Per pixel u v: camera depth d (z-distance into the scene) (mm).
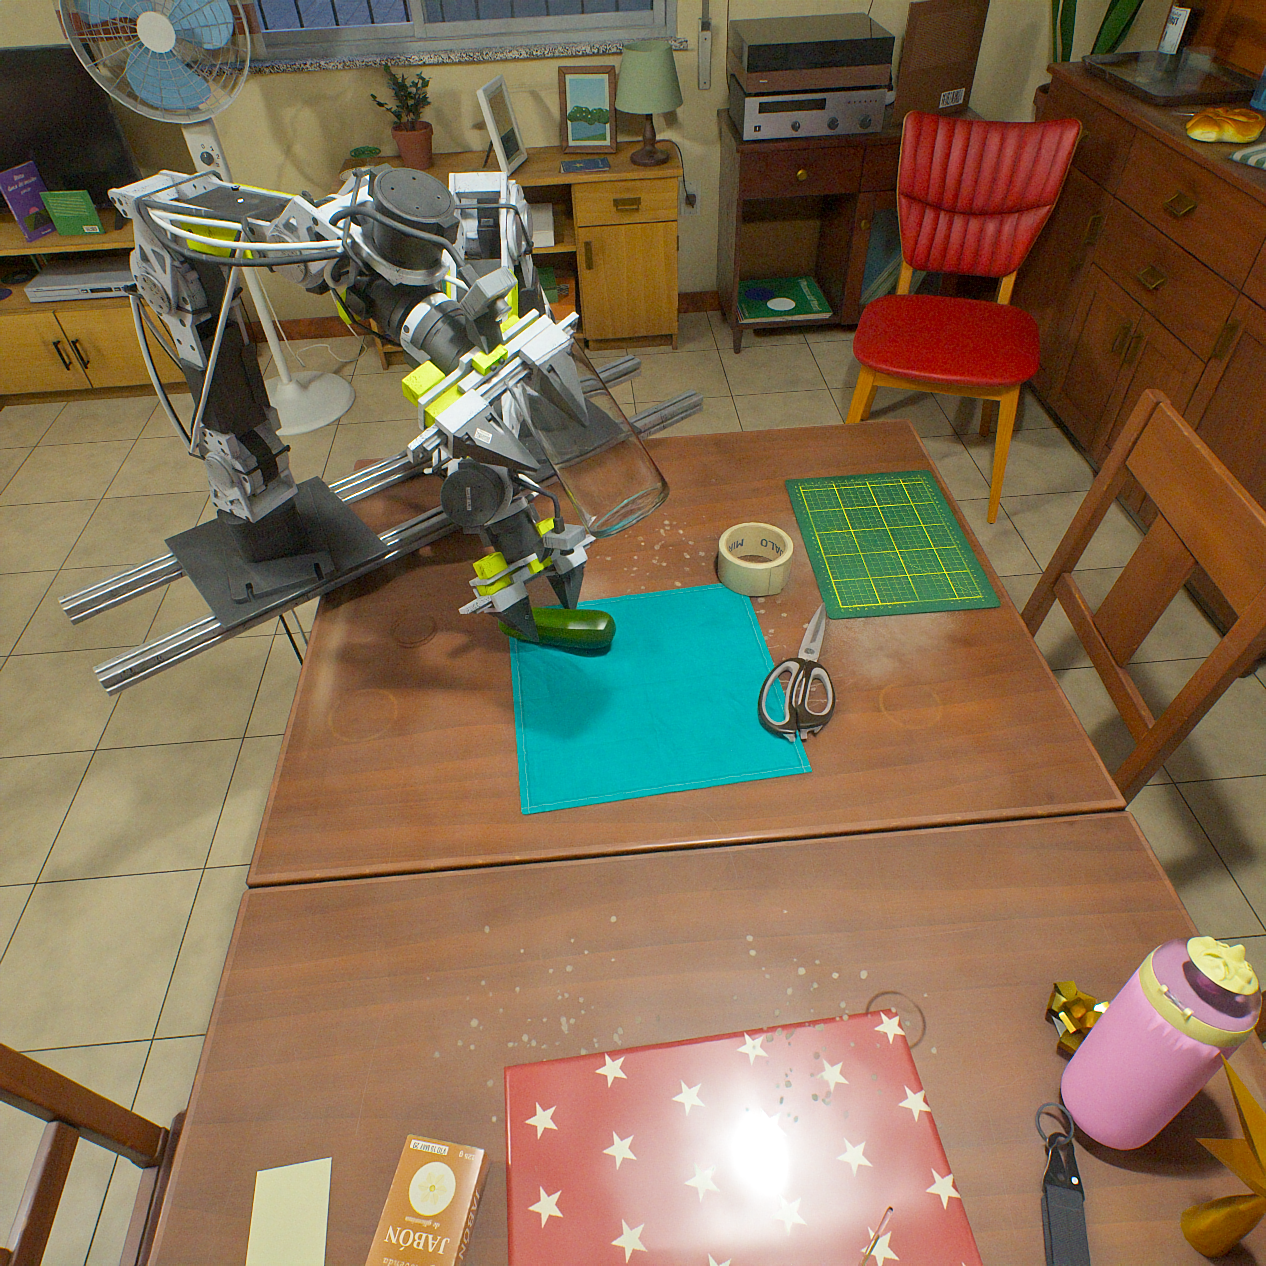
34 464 2797
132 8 2090
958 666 1035
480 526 929
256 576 1123
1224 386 1920
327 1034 759
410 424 2888
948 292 3009
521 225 987
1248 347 1841
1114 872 841
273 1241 652
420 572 1189
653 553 1200
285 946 817
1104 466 1262
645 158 2747
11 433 2936
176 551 1181
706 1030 750
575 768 948
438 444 720
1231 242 1856
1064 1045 716
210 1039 759
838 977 778
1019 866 849
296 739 991
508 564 1015
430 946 812
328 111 2828
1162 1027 594
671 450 1377
